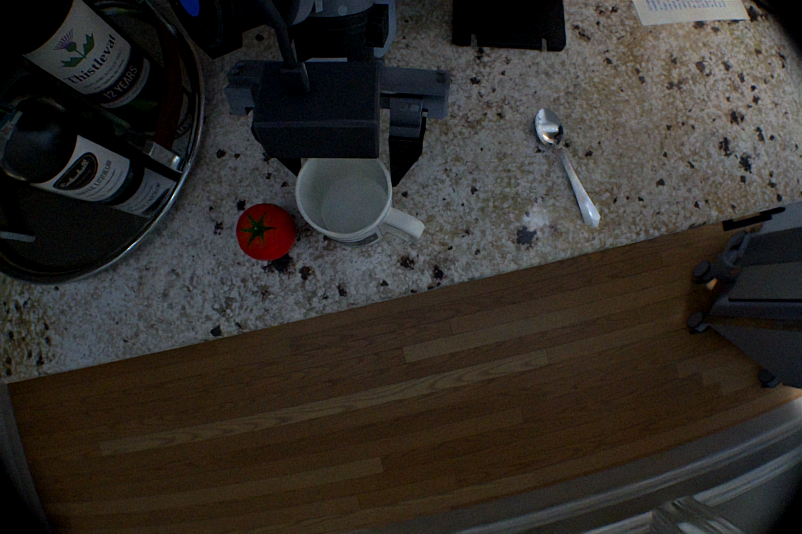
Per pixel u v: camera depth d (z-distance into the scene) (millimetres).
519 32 423
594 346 1317
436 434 1301
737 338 1166
